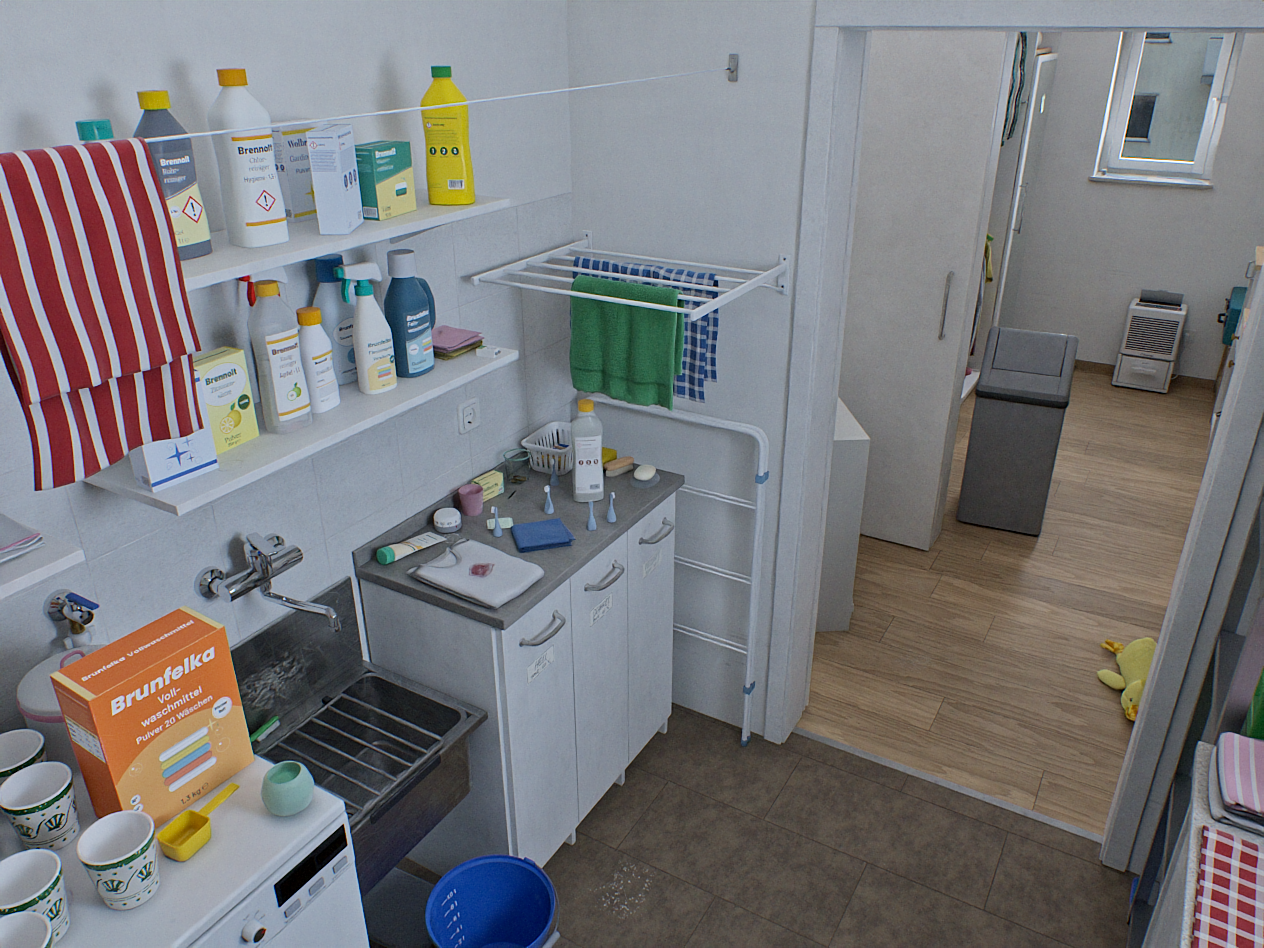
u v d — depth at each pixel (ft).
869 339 12.453
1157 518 14.026
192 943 3.974
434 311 6.626
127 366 3.569
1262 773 4.968
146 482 4.932
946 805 8.957
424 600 6.902
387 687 7.251
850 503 10.761
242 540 6.236
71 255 3.317
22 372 3.247
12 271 3.161
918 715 10.111
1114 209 18.553
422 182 6.937
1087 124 18.249
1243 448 6.541
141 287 3.538
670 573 8.950
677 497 9.249
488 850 7.720
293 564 6.305
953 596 12.175
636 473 8.362
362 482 7.079
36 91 4.574
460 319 7.635
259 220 5.124
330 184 5.336
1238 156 17.227
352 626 7.259
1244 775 4.957
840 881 8.177
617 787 9.190
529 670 7.106
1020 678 10.664
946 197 11.309
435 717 7.077
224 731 4.632
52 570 4.310
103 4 4.751
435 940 6.748
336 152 5.263
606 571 7.828
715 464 8.878
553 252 8.220
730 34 7.317
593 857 8.425
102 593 5.452
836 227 7.687
